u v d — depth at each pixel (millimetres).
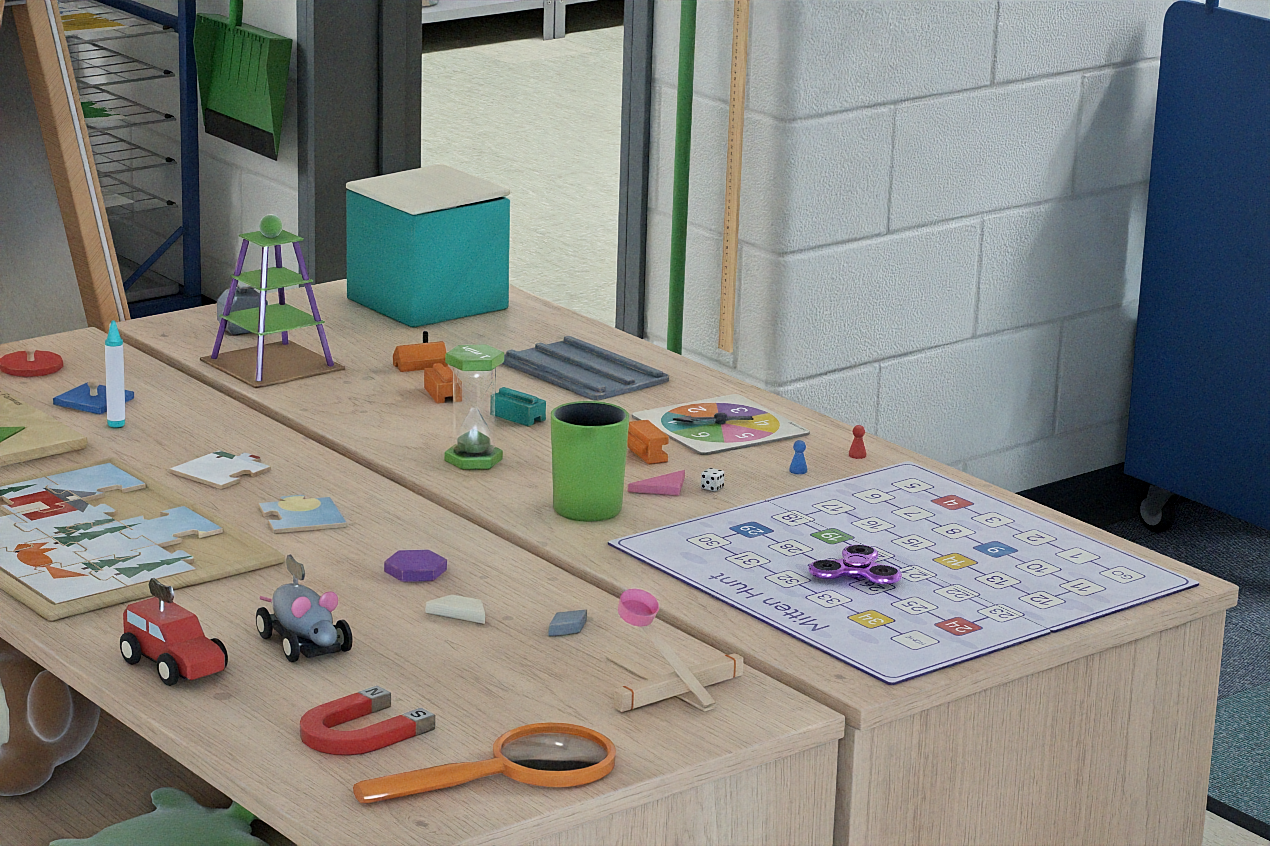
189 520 2497
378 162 5437
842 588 2416
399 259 3016
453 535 2504
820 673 2266
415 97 5449
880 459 2706
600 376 2880
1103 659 2378
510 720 2173
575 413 2568
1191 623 2436
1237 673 4508
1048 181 4746
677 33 4519
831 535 2523
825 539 2514
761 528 2533
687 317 4627
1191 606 2420
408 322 3025
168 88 5734
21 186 3264
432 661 2265
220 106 5491
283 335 2946
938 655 2297
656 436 2675
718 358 4586
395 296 3034
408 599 2375
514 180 7017
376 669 2249
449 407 2802
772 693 2230
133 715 2174
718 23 4440
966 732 2298
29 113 3174
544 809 2043
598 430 2511
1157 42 4815
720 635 2327
